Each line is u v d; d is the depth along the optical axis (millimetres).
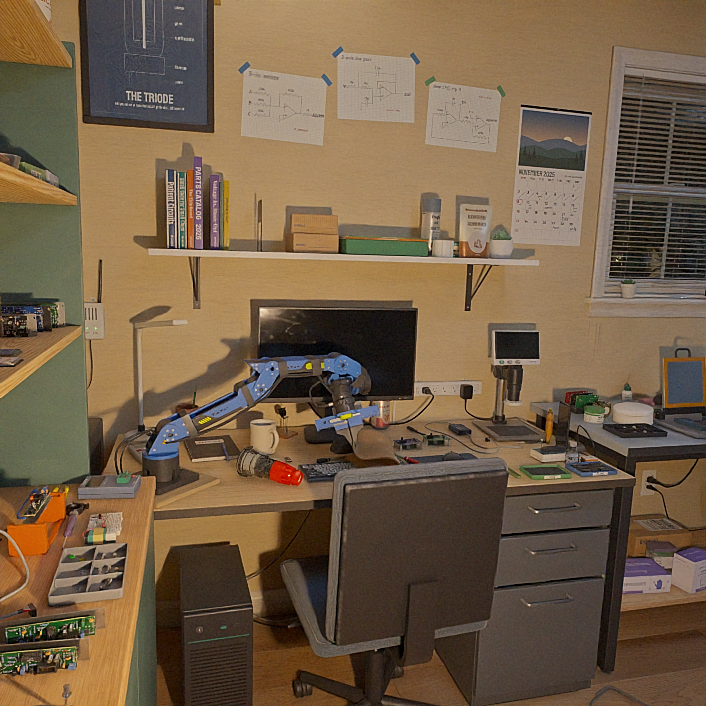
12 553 1011
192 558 1992
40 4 1072
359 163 2183
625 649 2220
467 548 1459
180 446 1984
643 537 2427
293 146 2119
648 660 2162
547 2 2256
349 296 2250
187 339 2135
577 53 2315
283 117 2096
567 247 2432
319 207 2173
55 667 738
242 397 1674
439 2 2161
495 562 1495
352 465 1814
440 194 2273
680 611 2473
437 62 2193
